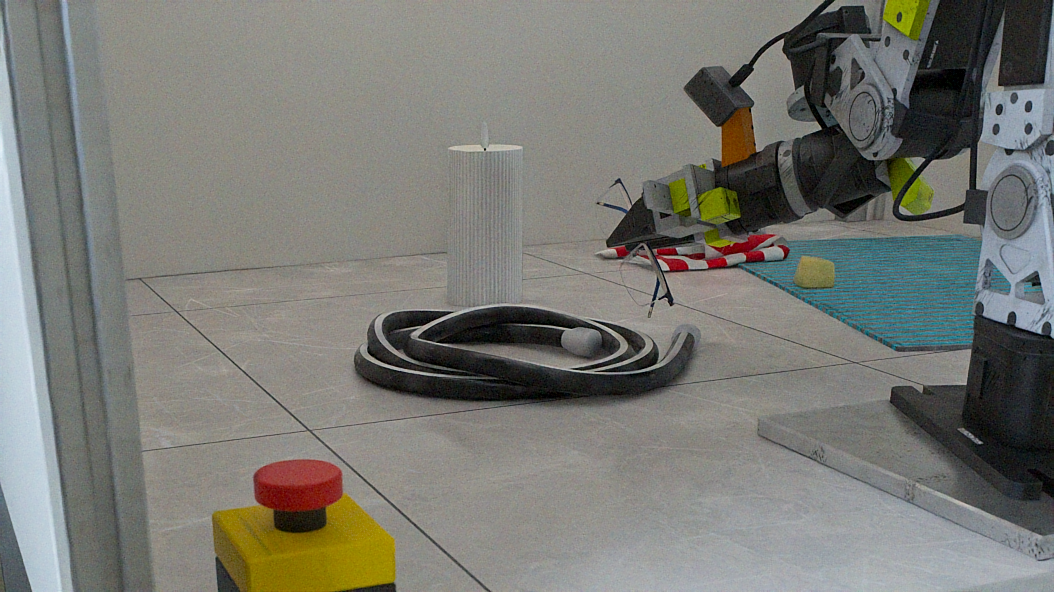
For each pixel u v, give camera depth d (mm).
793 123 1734
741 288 1375
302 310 1324
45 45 431
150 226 1500
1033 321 765
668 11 1620
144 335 1234
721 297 1334
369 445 896
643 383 990
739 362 1084
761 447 871
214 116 1481
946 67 867
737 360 1090
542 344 1142
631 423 929
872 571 674
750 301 1312
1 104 427
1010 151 777
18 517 691
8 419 637
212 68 1463
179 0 1426
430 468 847
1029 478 730
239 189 1520
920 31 844
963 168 1652
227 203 1521
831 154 971
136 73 1438
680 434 902
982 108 885
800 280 1342
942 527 729
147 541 497
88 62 431
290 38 1479
